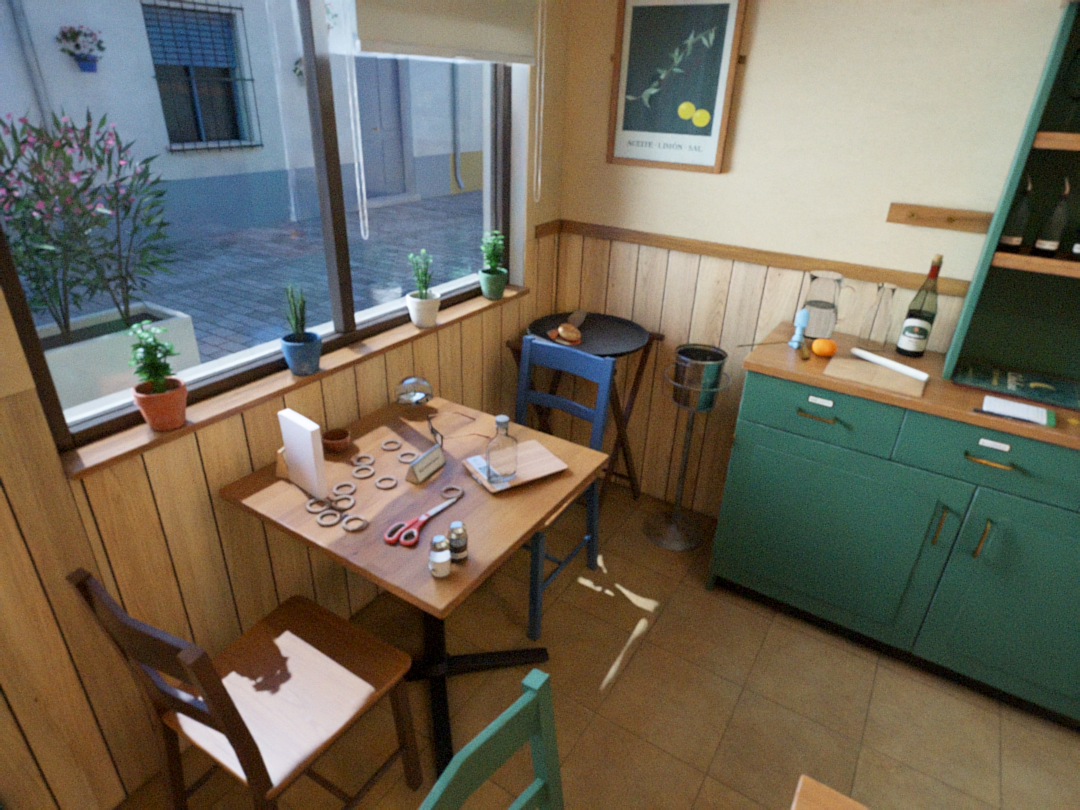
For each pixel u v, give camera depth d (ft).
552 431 10.043
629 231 8.086
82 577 3.637
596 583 7.774
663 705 6.268
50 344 10.500
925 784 5.634
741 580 7.323
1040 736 6.098
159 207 21.776
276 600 6.119
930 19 5.834
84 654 4.663
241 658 4.765
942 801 5.503
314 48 5.195
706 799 5.451
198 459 5.022
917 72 6.021
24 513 4.083
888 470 5.995
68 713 4.679
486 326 7.849
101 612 3.617
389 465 5.480
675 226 7.803
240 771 3.993
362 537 4.610
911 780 5.663
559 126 8.030
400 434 5.963
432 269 20.432
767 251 7.273
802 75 6.527
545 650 6.719
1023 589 5.722
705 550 8.399
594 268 8.611
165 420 4.625
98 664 4.774
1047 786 5.654
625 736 5.955
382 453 5.651
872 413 5.888
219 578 5.492
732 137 7.095
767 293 7.498
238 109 23.779
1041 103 5.003
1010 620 5.877
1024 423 5.270
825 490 6.386
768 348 6.621
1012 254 5.461
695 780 5.598
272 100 24.214
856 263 6.866
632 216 8.055
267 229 24.903
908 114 6.172
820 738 6.003
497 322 8.027
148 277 18.618
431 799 2.597
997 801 5.518
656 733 5.993
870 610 6.588
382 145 30.063
